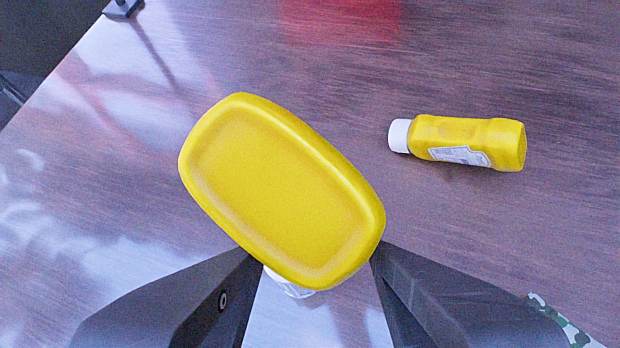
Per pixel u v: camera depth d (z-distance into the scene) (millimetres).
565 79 498
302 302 398
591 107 470
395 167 465
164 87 595
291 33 619
